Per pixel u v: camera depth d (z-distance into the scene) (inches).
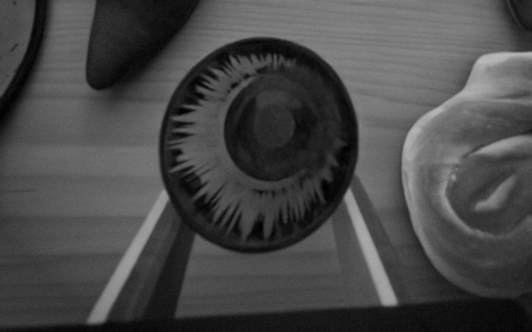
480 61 9.26
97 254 7.69
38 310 7.28
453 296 7.73
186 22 9.75
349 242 3.65
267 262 7.79
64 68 9.12
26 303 7.32
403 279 2.81
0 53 9.07
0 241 7.69
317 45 9.70
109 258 7.67
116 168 8.33
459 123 7.68
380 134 8.91
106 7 8.30
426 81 9.48
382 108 9.16
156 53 9.39
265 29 9.79
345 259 3.81
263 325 1.99
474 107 7.84
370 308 2.11
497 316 2.09
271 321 2.01
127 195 8.13
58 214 7.93
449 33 10.03
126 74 8.65
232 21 9.83
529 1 9.35
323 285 7.69
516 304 2.19
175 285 3.42
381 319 2.05
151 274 2.82
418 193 7.29
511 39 10.05
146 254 3.01
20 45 9.11
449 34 10.01
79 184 8.16
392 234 8.11
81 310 7.32
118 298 2.56
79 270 7.57
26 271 7.51
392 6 10.25
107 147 8.48
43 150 8.39
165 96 8.99
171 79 9.15
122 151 8.47
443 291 7.76
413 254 7.99
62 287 7.44
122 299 2.55
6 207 7.92
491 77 8.40
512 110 7.58
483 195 6.89
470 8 10.35
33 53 8.96
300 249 7.91
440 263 7.10
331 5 10.16
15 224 7.81
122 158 8.41
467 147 7.47
